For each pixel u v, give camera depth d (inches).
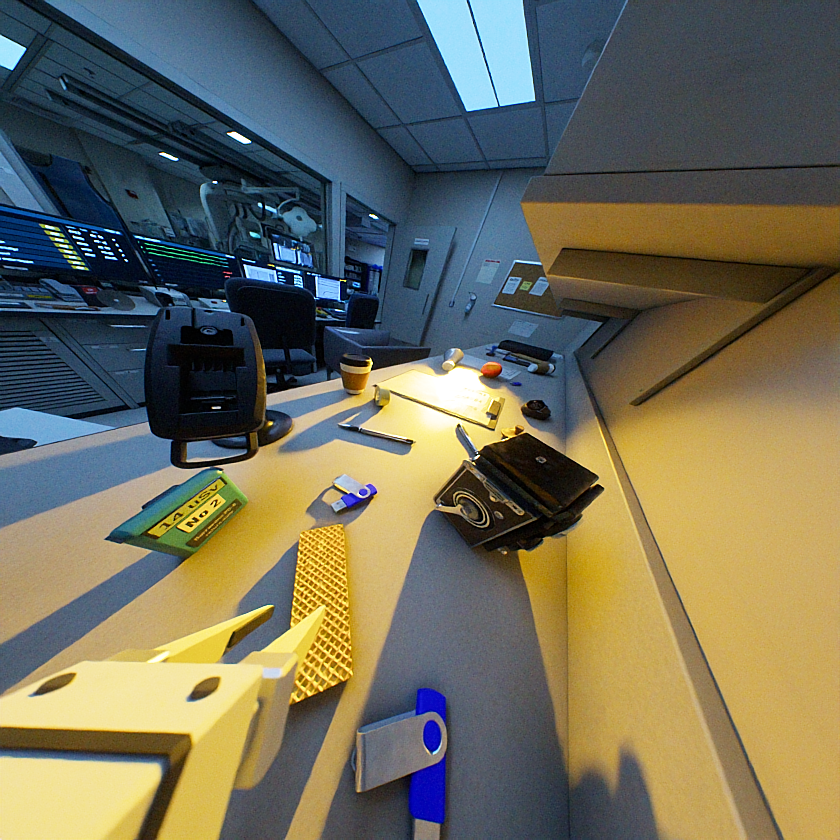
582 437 15.37
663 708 4.05
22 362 37.13
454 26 43.12
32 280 45.65
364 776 3.94
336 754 4.25
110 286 48.81
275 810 3.71
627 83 5.76
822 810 2.79
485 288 106.27
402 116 67.67
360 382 17.08
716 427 7.79
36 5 34.30
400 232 106.17
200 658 3.42
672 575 5.86
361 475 10.59
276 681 2.55
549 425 19.89
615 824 3.63
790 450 5.57
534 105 55.38
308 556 6.80
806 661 3.54
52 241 42.12
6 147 37.68
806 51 4.57
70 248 43.91
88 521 6.88
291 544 7.36
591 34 40.16
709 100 5.33
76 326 38.98
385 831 3.73
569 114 56.06
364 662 5.35
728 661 4.17
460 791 4.15
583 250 11.25
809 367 6.55
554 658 6.05
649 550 6.42
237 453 10.38
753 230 6.73
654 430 10.44
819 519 4.42
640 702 4.34
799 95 4.81
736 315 11.21
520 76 49.59
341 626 5.56
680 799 3.31
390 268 118.62
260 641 5.34
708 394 9.15
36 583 5.51
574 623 6.59
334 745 4.33
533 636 6.39
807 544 4.33
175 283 57.72
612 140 6.31
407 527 8.66
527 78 49.70
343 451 11.85
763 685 3.70
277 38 51.03
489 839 3.82
